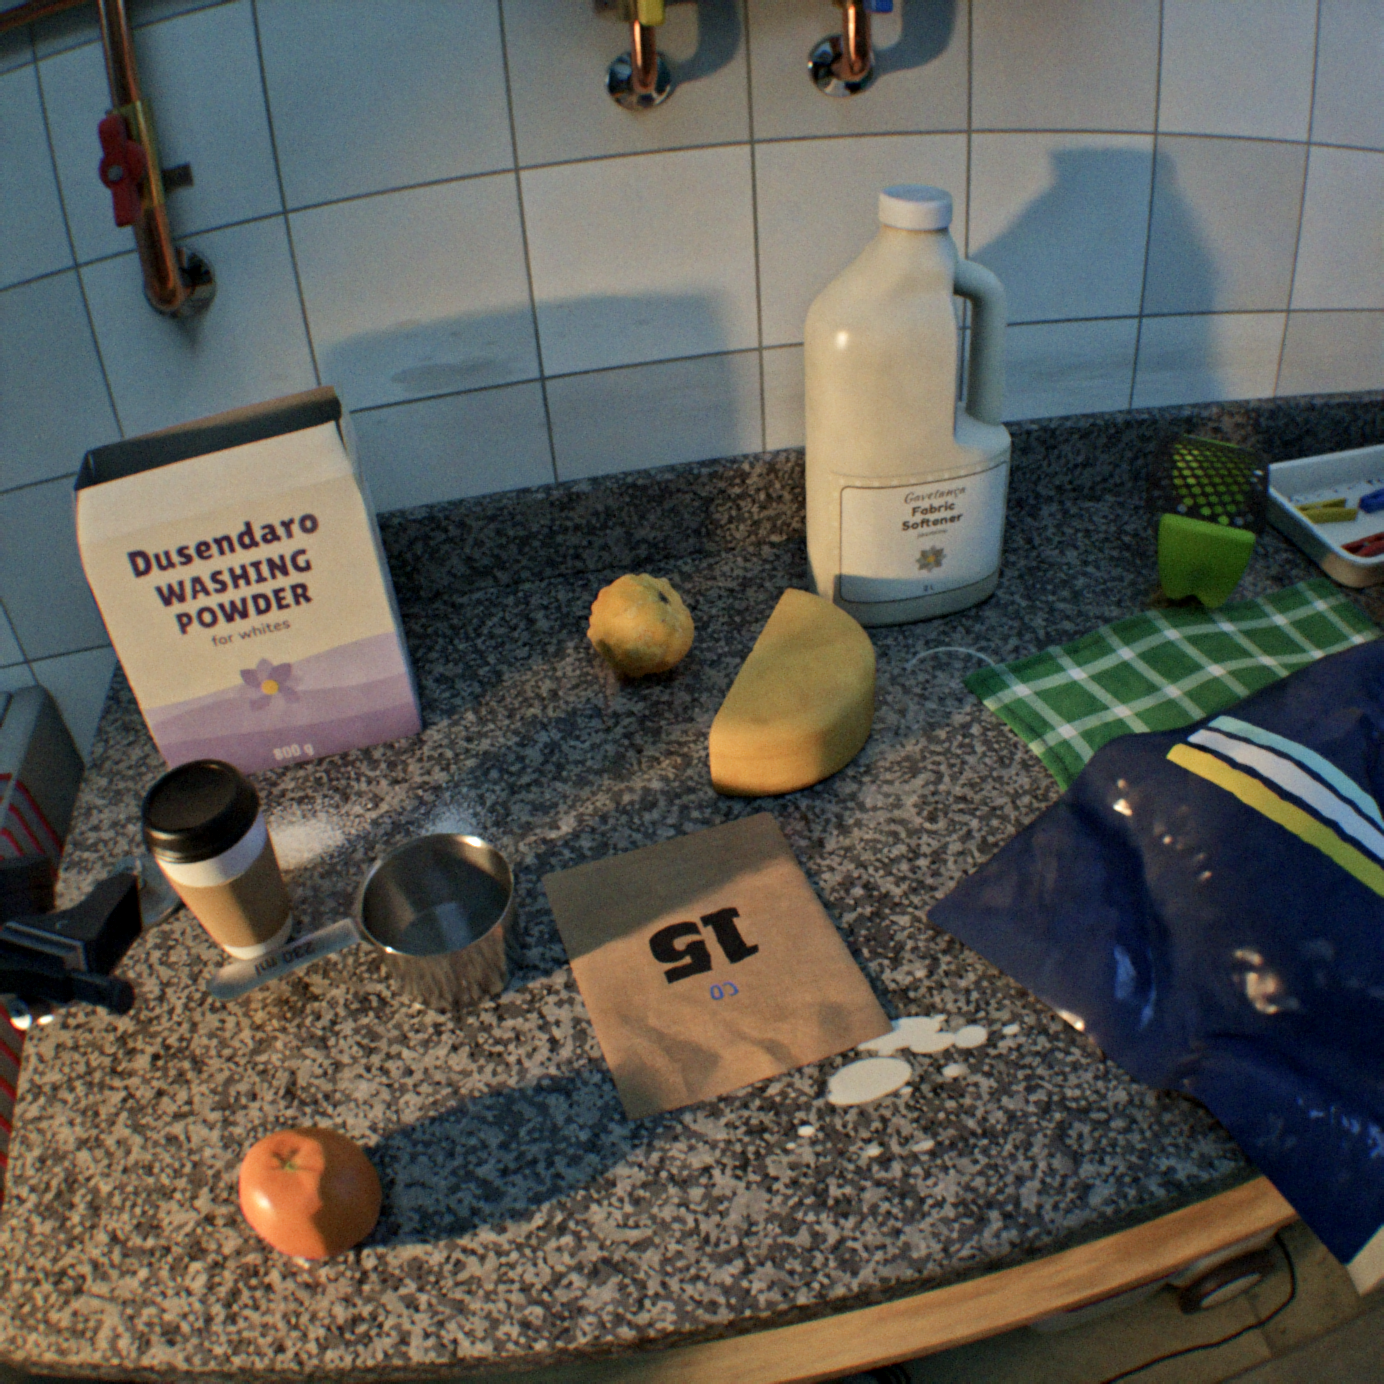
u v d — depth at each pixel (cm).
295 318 70.0
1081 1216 44.5
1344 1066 48.0
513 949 55.9
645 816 65.5
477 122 65.0
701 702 73.0
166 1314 40.7
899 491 71.2
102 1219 44.3
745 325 77.5
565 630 79.5
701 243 73.2
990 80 69.5
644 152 68.6
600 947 58.1
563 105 65.6
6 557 74.3
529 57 63.1
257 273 67.4
